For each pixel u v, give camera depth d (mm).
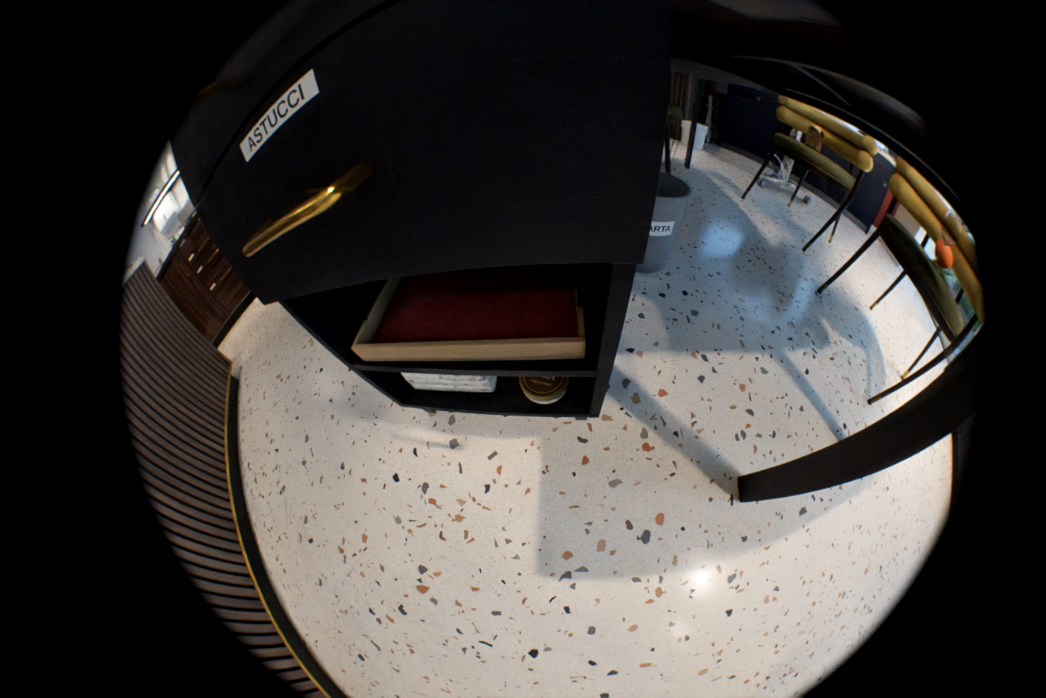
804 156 581
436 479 468
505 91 70
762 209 1052
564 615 299
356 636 201
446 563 364
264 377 653
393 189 104
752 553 306
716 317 647
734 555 316
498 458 491
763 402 493
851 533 217
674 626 251
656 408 524
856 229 1102
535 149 92
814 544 258
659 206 553
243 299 956
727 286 713
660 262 726
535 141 89
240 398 596
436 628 268
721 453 447
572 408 443
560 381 439
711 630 221
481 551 382
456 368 314
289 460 468
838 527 250
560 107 76
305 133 62
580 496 438
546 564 365
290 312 219
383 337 344
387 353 310
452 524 413
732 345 592
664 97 66
